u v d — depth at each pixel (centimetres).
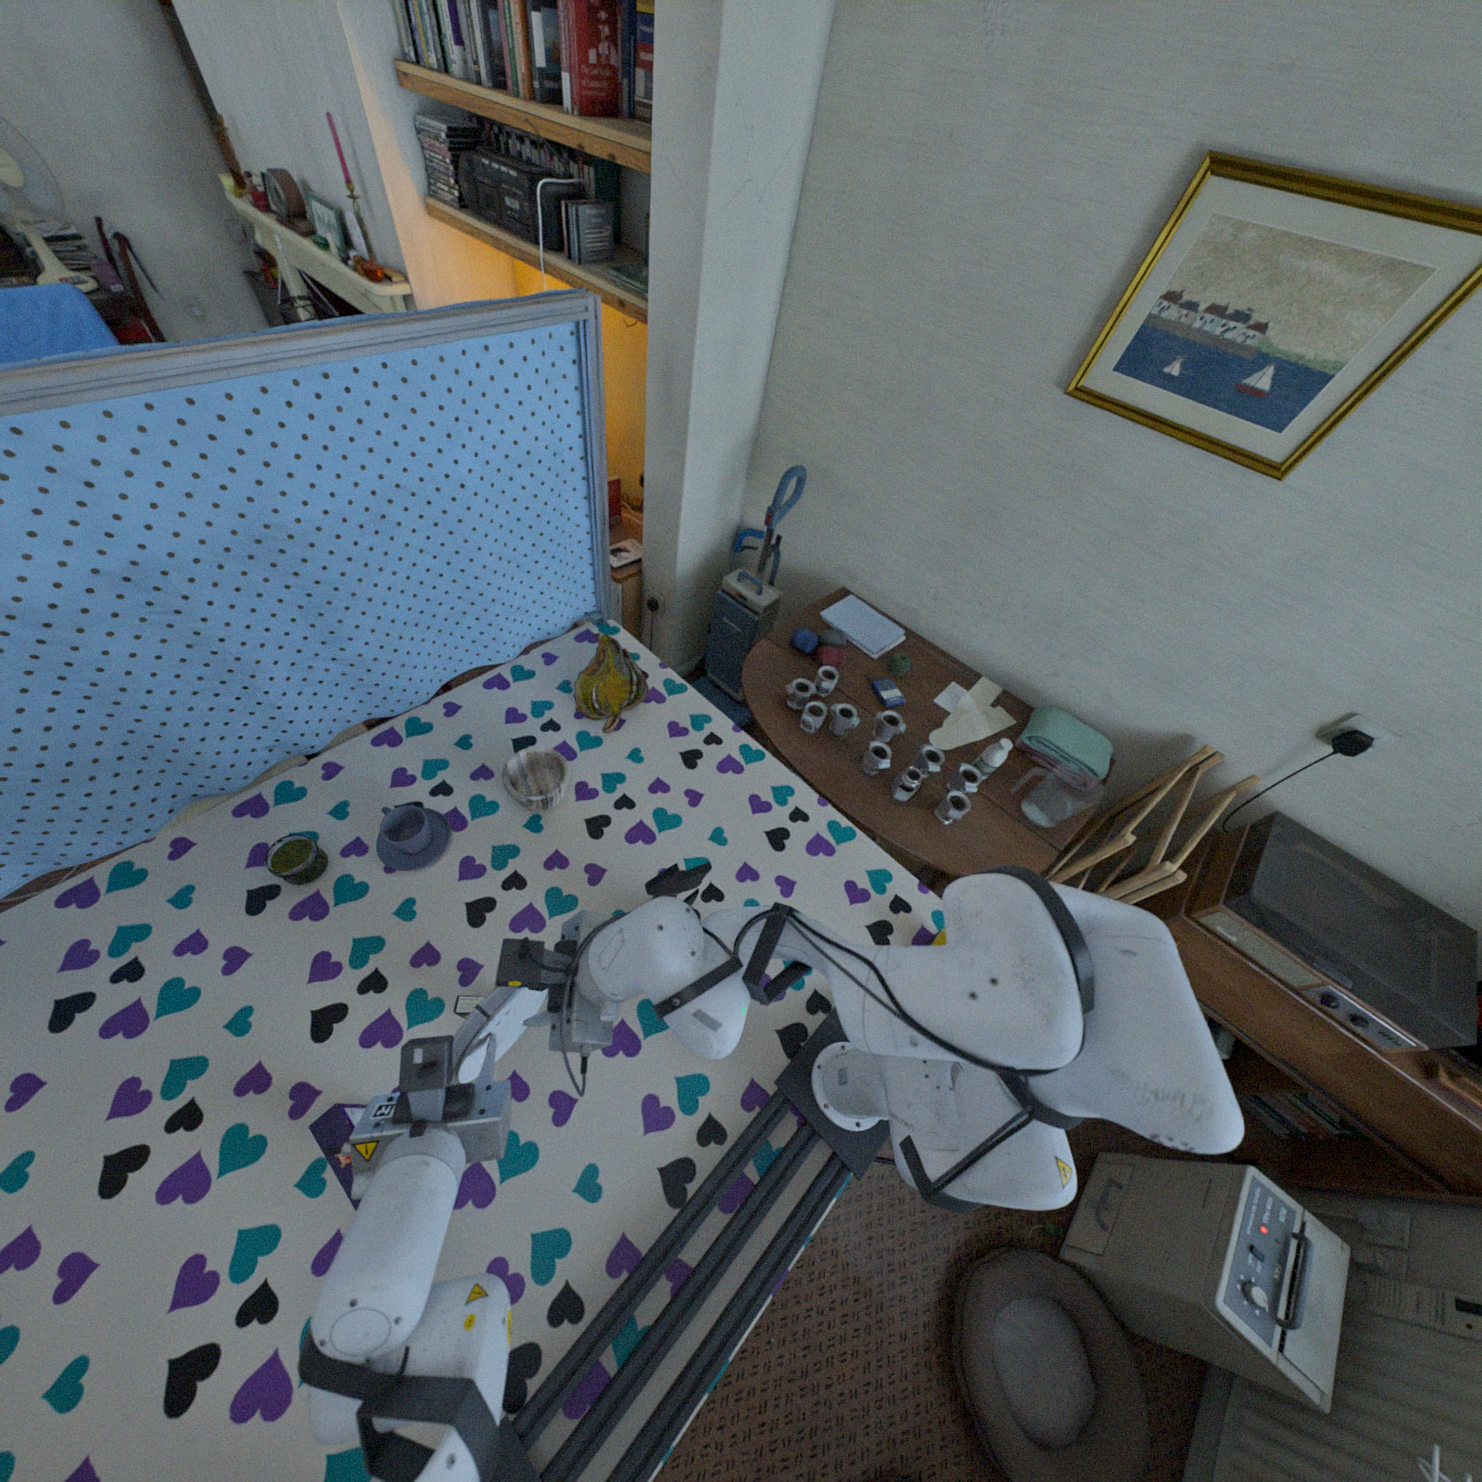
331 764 114.2
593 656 134.8
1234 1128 34.9
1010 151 104.8
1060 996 35.9
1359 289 85.4
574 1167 79.5
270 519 82.8
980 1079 52.8
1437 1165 117.9
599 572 136.0
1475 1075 112.1
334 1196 74.8
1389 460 92.9
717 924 53.5
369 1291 36.0
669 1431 63.8
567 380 102.0
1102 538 128.1
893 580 173.9
